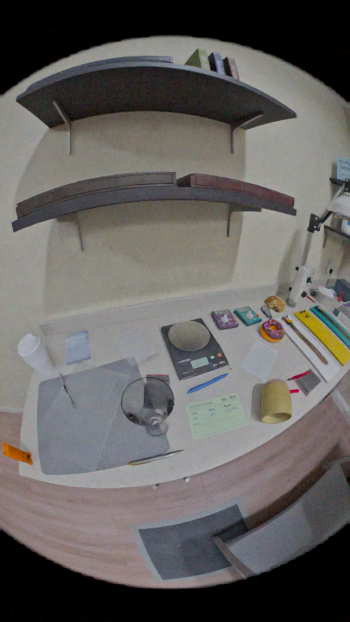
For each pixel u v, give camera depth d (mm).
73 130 221
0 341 535
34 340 382
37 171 262
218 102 176
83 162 304
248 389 414
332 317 628
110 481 225
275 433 297
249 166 408
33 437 266
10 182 236
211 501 582
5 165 185
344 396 859
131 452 288
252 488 606
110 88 102
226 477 718
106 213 423
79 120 203
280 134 307
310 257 749
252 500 525
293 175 436
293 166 407
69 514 375
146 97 165
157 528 416
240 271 683
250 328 617
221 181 246
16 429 814
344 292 752
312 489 333
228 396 403
